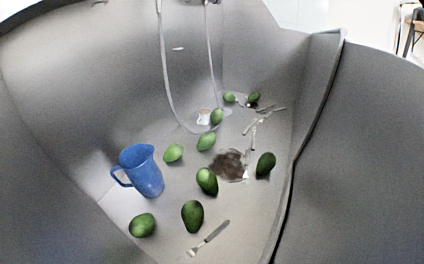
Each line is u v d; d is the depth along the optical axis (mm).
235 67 937
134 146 400
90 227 173
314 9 527
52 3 93
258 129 707
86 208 246
